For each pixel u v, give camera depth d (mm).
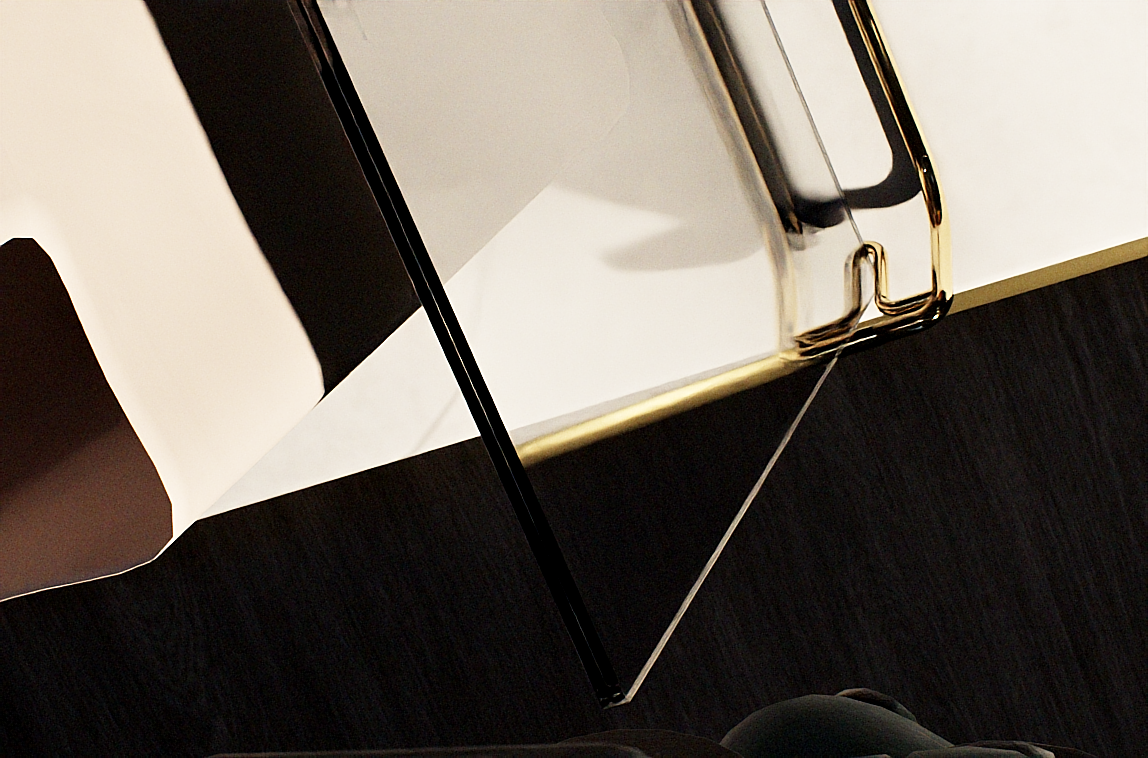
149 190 367
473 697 1495
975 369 1354
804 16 531
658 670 1458
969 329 1348
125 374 347
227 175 388
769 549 1417
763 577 1423
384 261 418
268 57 409
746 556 1422
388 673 1505
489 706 1494
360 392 585
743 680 1446
